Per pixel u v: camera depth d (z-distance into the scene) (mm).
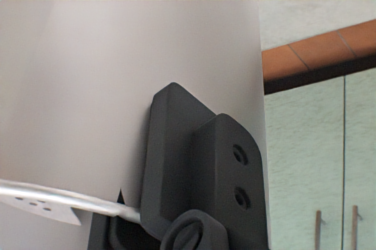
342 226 1470
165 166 123
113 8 159
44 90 141
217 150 127
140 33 157
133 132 140
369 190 1468
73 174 130
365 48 1725
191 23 168
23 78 143
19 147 132
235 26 184
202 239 105
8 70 145
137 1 163
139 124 142
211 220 108
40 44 149
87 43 151
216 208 116
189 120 139
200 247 104
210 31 172
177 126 134
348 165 1536
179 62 158
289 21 266
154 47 156
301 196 1576
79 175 130
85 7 157
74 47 149
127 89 146
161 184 119
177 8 168
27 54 148
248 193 128
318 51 1767
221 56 171
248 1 200
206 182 123
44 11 157
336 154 1572
